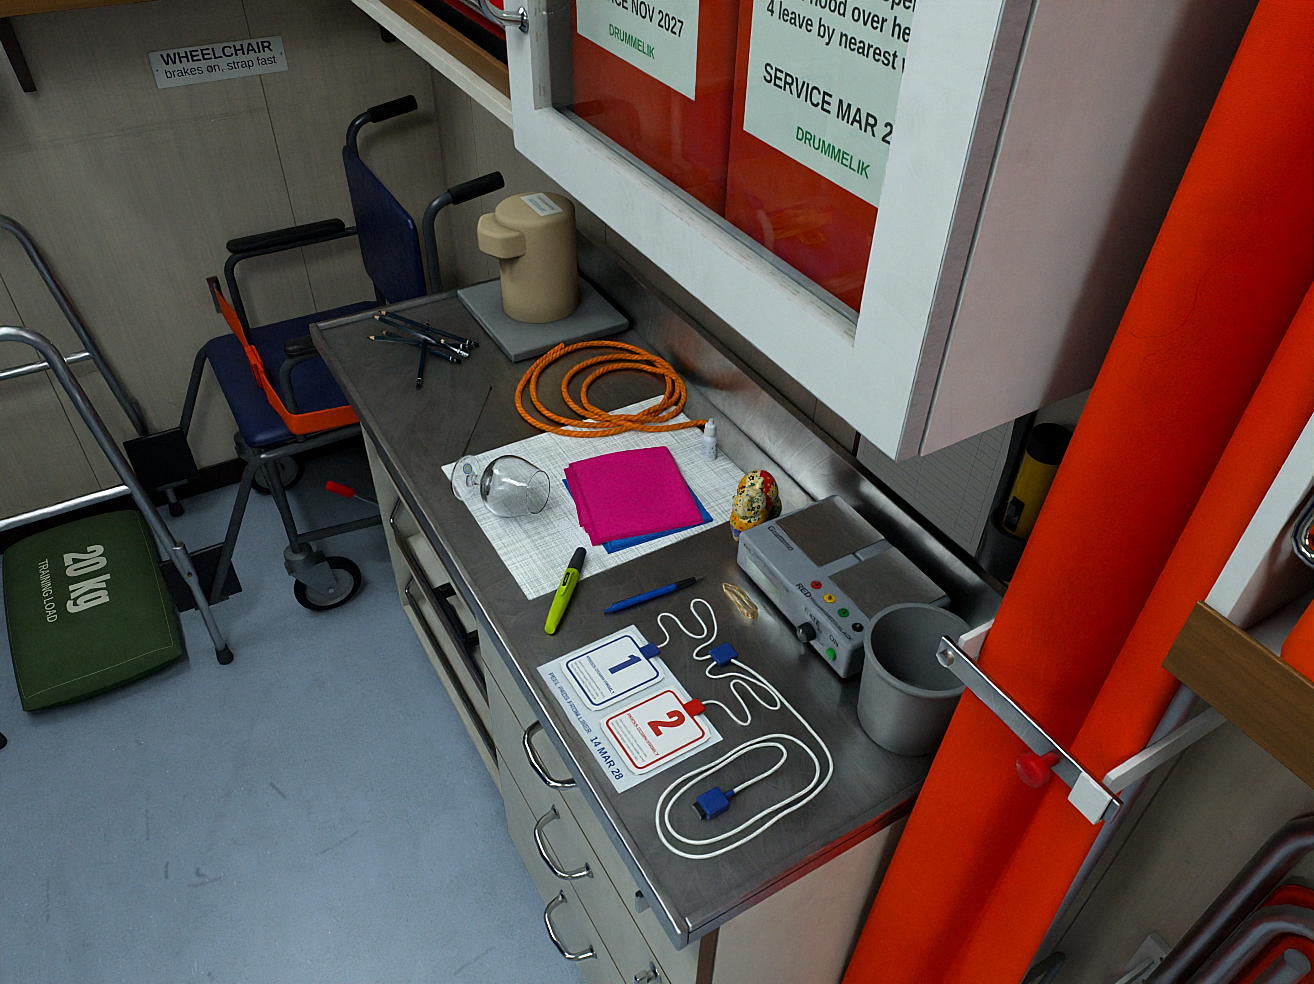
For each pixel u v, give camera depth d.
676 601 1.193
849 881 1.034
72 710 2.008
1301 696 0.487
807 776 1.011
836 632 1.083
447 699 2.051
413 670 2.107
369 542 2.405
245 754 1.939
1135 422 0.590
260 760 1.929
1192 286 0.529
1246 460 0.527
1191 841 0.982
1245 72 0.458
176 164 2.049
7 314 2.049
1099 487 0.626
